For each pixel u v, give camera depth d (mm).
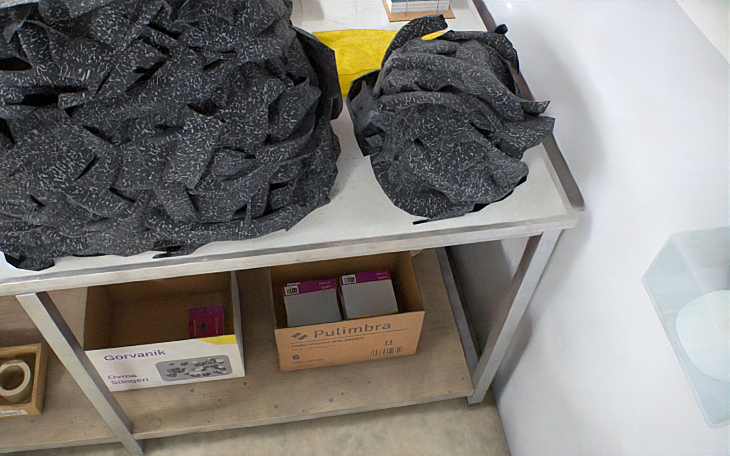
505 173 1213
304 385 1864
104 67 889
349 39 1543
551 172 1310
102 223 1076
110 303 1972
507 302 1528
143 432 1760
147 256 1159
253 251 1172
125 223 1089
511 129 1125
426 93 1128
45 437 1736
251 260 1173
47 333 1285
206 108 1008
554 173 1309
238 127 1025
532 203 1260
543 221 1232
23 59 873
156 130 993
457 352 1940
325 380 1875
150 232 1131
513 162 1170
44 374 1836
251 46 956
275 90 1030
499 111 1137
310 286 1956
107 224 1072
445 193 1205
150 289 1972
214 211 1133
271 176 1139
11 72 859
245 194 1114
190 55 926
